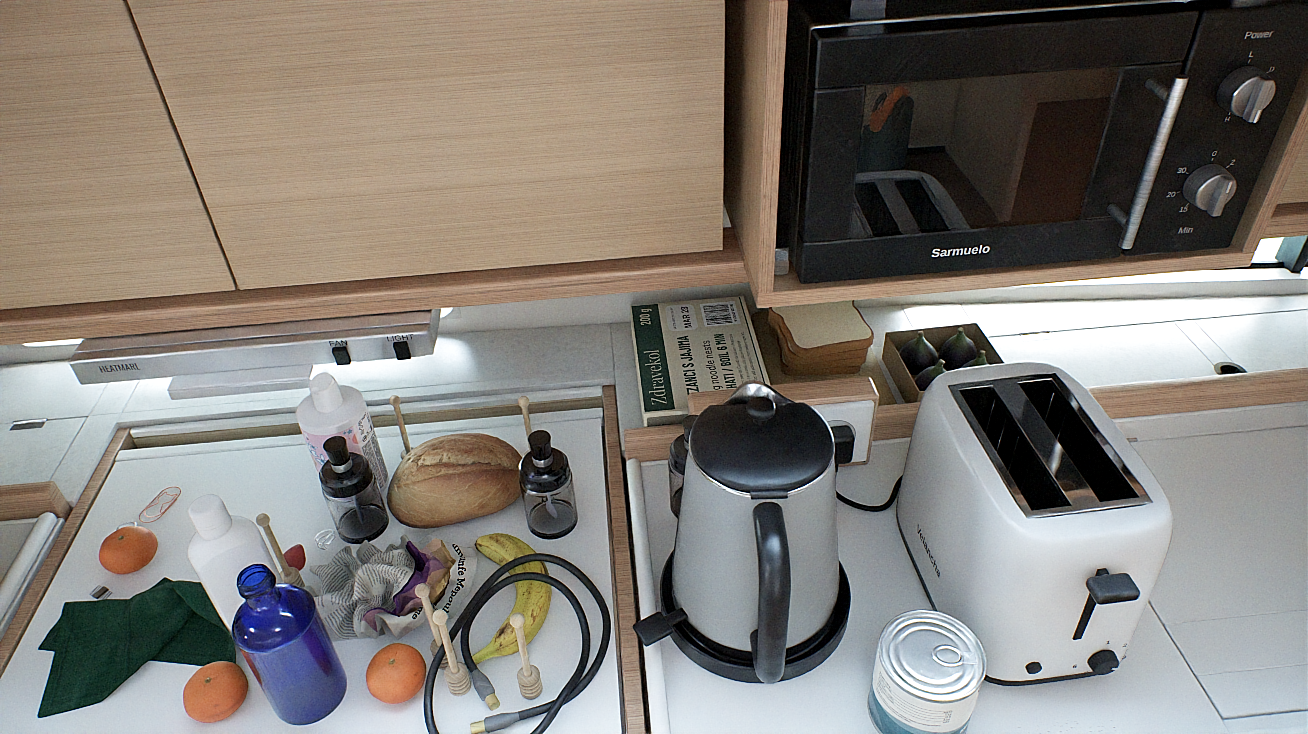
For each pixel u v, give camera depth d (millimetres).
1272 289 1229
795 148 863
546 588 871
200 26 794
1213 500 955
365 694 819
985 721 773
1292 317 1186
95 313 956
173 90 826
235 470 1054
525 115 869
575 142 890
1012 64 773
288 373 972
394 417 1138
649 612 853
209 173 877
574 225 947
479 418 1107
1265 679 793
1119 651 778
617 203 936
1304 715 765
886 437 1041
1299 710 772
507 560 904
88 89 818
